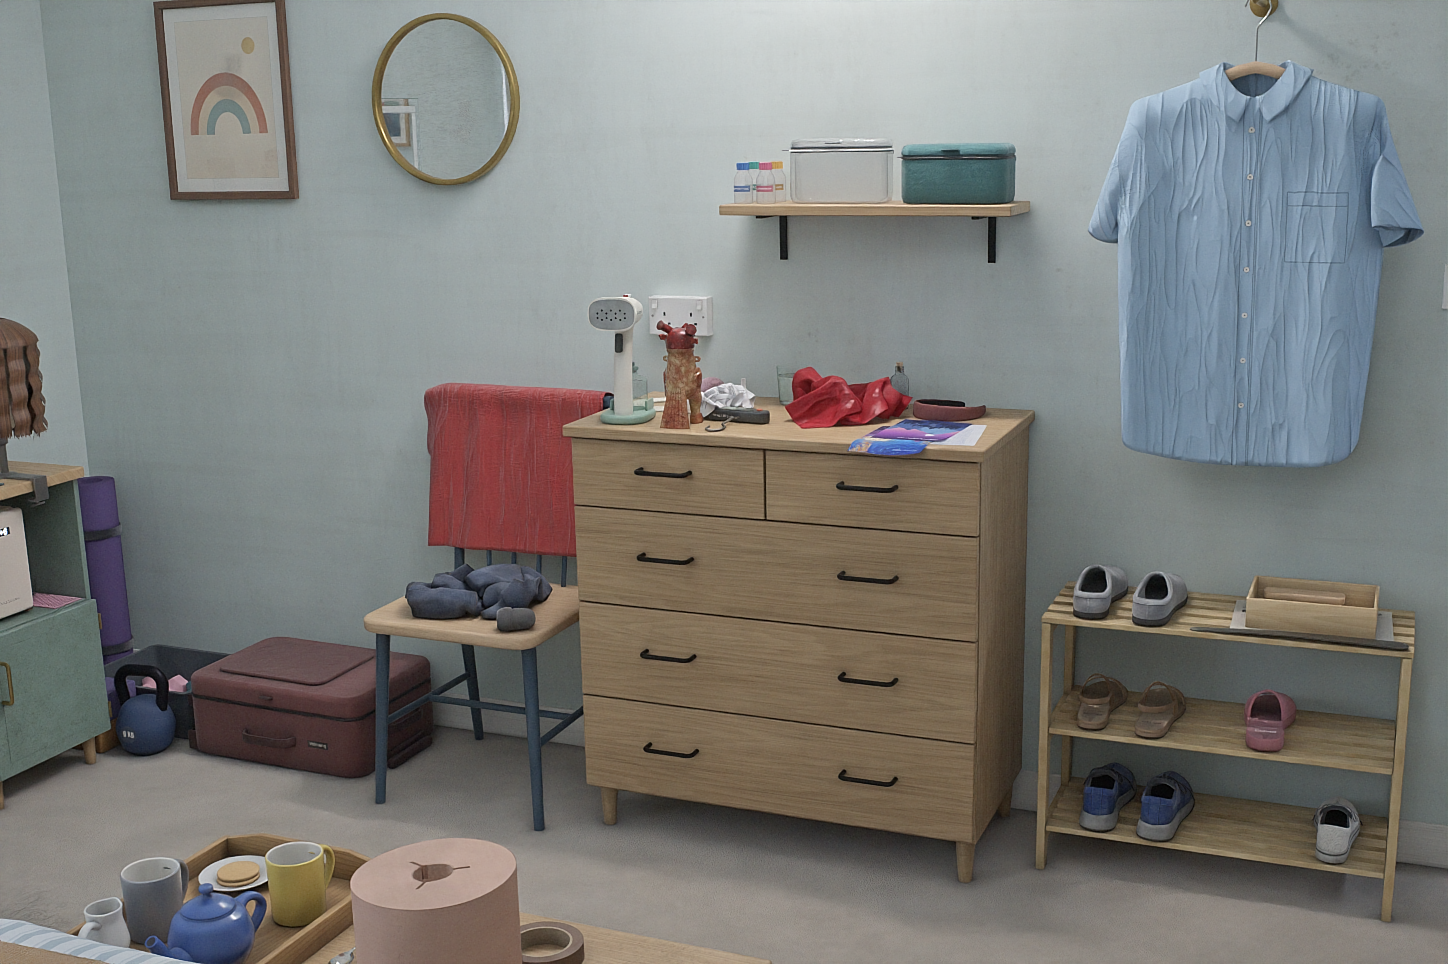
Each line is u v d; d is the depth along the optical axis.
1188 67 3.205
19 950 1.850
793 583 3.294
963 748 3.226
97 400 4.508
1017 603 3.489
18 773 4.008
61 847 3.588
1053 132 3.335
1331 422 3.084
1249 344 3.138
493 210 3.886
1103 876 3.348
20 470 3.876
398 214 3.993
